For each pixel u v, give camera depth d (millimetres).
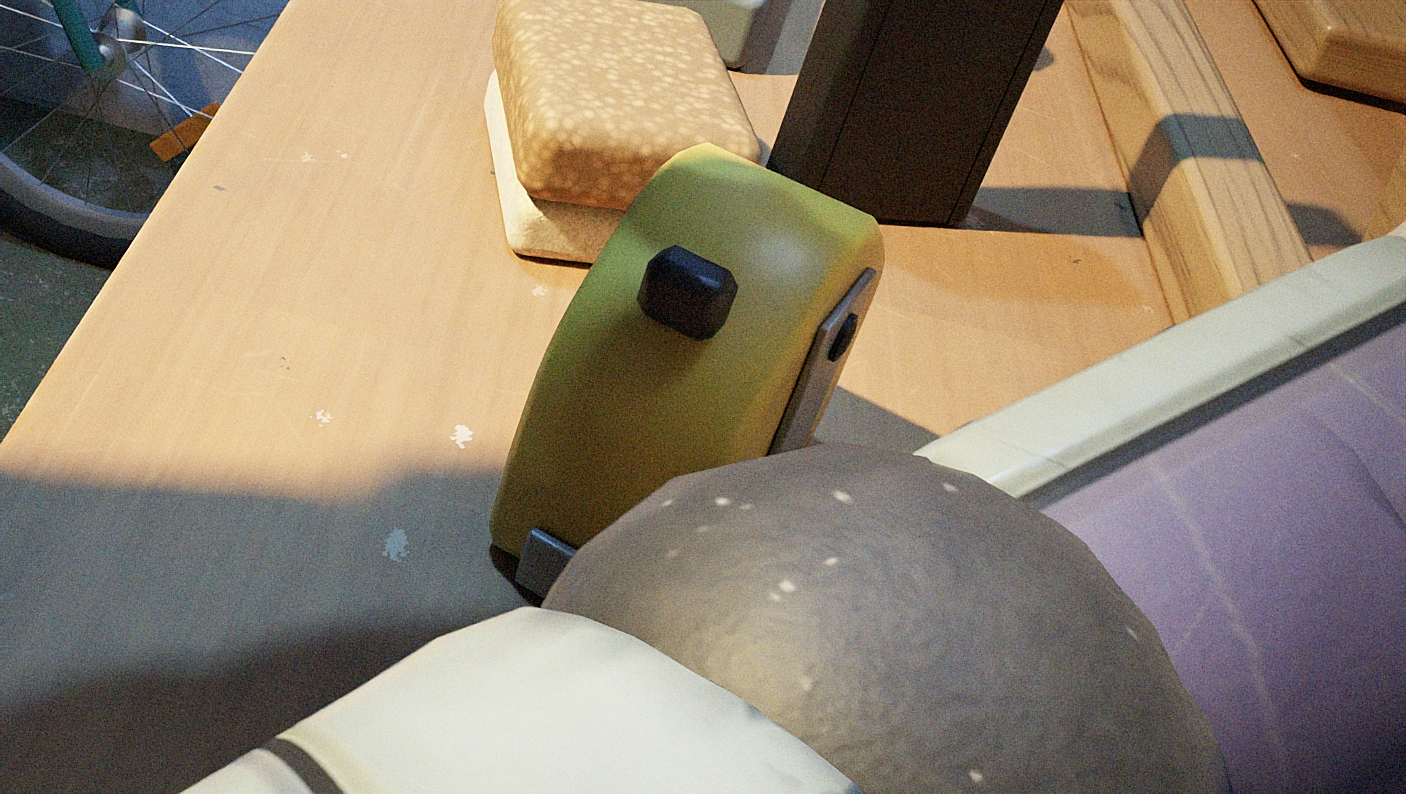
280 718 217
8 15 1815
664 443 224
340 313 295
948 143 349
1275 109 456
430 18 405
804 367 233
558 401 230
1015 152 403
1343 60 463
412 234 321
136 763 207
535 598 244
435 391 281
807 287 224
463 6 414
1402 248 57
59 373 267
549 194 309
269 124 347
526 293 312
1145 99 396
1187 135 374
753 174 240
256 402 270
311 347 285
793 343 222
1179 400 51
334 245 313
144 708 214
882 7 325
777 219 231
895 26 328
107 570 233
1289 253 334
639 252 230
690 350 223
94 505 243
